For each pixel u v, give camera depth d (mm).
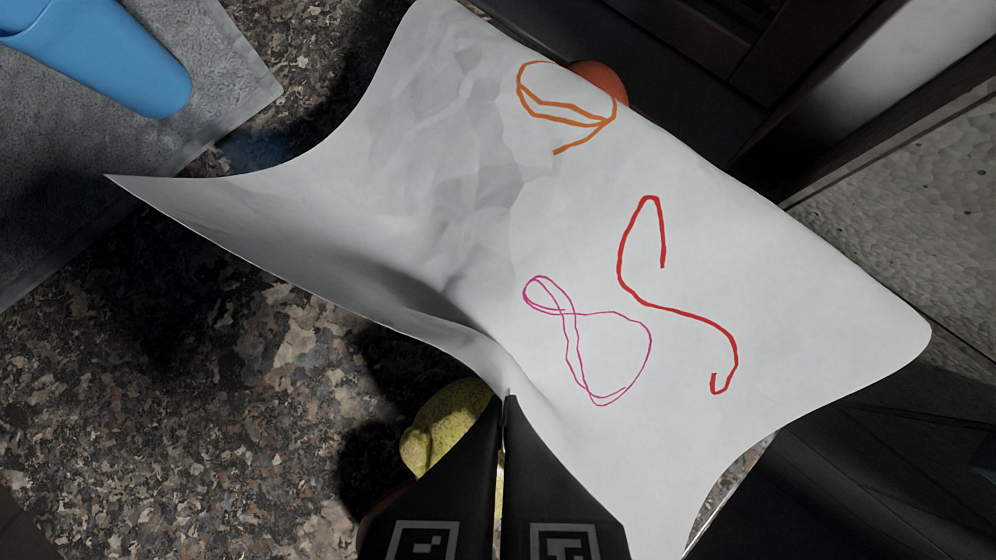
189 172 318
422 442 202
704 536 1111
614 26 308
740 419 245
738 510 1116
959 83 140
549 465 138
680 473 251
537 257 208
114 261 310
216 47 330
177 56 330
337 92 322
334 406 282
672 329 233
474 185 223
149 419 289
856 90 183
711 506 257
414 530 115
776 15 235
